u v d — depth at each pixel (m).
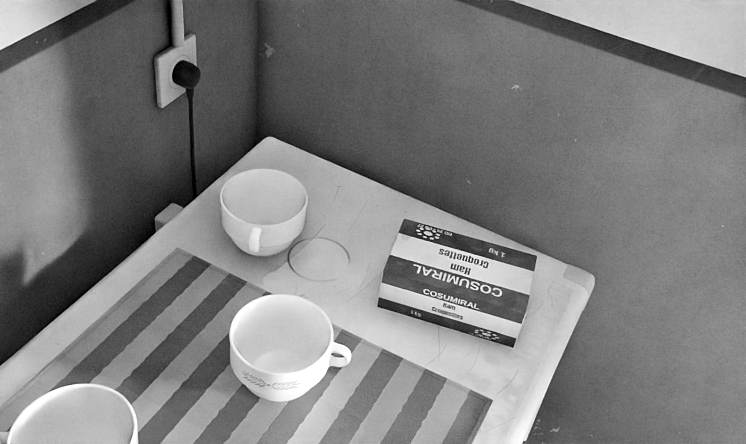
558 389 1.507
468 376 1.045
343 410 0.984
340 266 1.163
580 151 1.208
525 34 1.146
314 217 1.233
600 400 1.472
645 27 1.064
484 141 1.278
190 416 0.955
